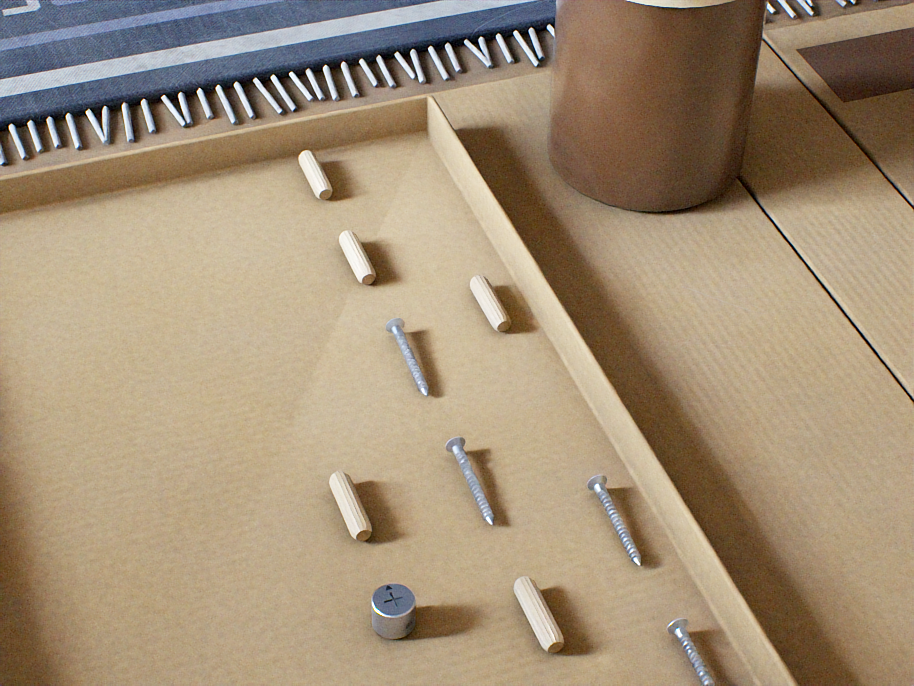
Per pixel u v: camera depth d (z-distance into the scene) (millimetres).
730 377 700
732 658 594
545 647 589
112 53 859
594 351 709
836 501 652
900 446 674
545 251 755
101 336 705
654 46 715
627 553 627
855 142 823
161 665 587
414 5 897
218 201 771
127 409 675
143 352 699
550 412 679
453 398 684
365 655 592
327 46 867
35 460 654
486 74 864
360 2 898
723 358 708
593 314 726
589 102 747
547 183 791
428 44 874
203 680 582
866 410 688
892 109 840
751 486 657
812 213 779
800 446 673
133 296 724
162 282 731
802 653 600
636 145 749
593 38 726
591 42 729
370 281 729
